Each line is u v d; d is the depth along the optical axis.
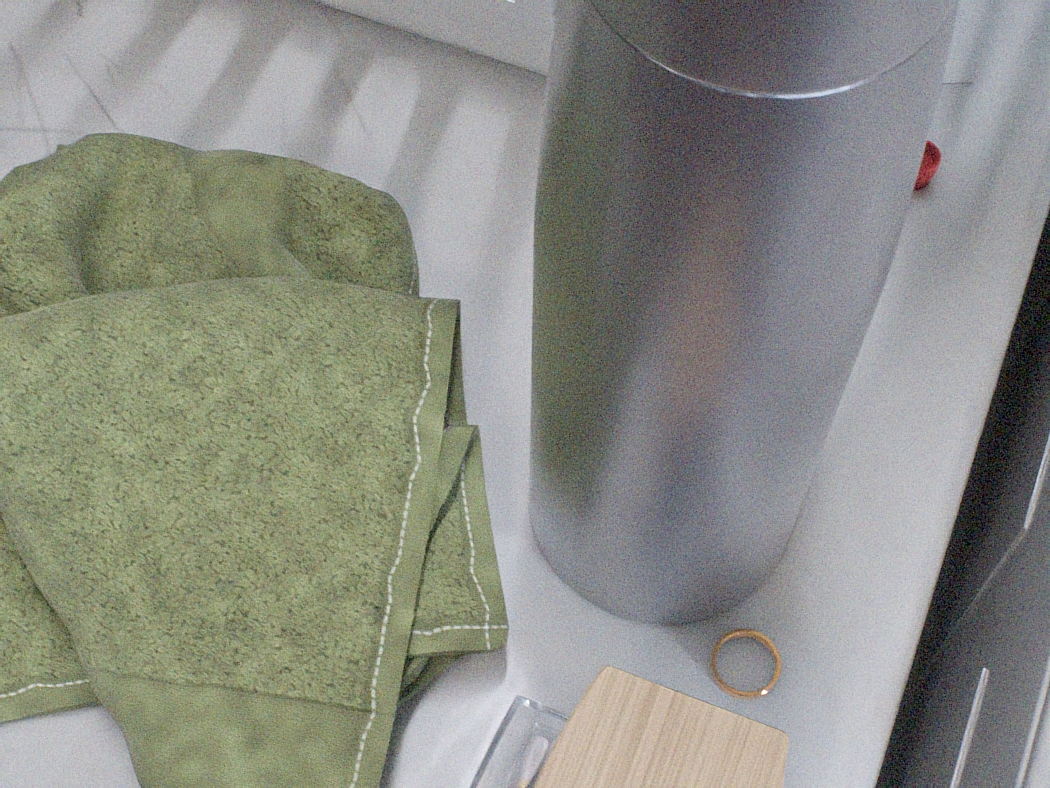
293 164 0.550
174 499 0.491
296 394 0.503
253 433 0.497
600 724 0.432
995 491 0.815
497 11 0.568
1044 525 0.639
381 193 0.560
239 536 0.485
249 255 0.538
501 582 0.504
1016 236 0.578
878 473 0.540
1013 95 0.604
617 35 0.298
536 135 0.596
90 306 0.506
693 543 0.457
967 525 0.883
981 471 0.906
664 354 0.367
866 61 0.287
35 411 0.489
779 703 0.507
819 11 0.273
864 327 0.387
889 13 0.278
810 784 0.497
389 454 0.500
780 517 0.467
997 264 0.573
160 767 0.477
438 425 0.505
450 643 0.490
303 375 0.506
